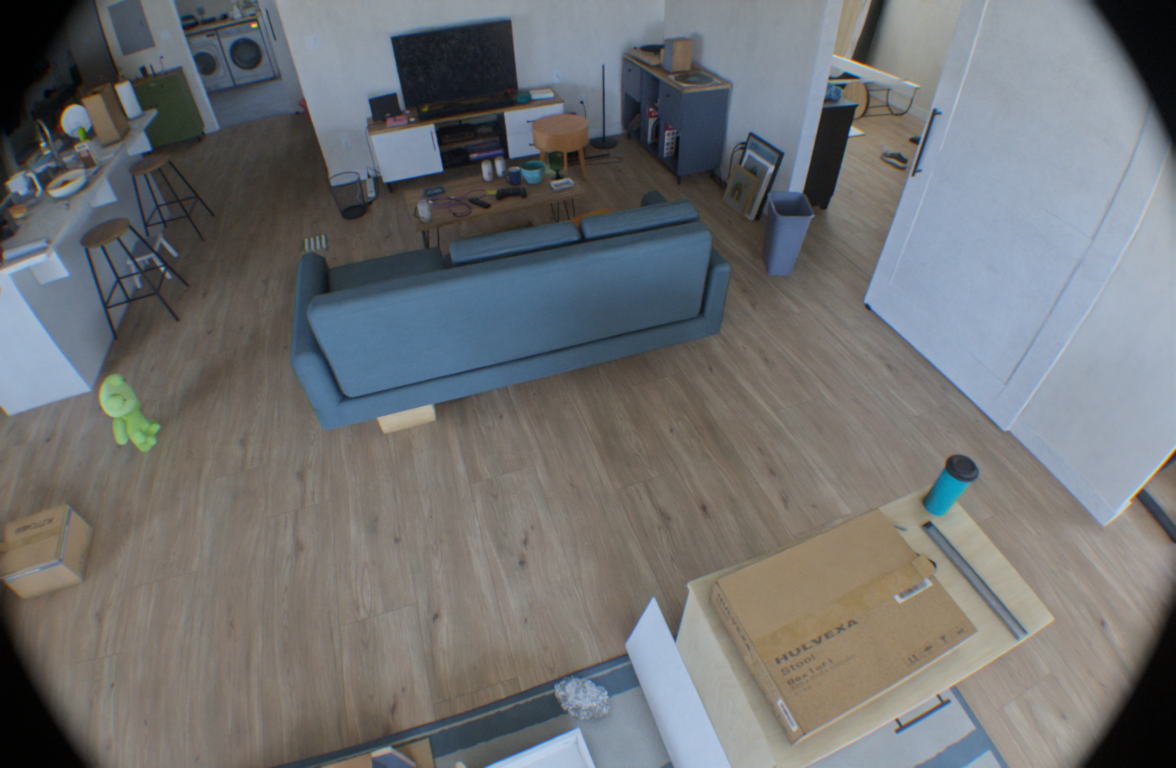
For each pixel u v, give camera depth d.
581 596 2.085
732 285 3.491
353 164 4.722
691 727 1.541
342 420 2.426
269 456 2.611
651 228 2.474
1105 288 1.960
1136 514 2.174
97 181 3.012
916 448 2.524
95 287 3.237
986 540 1.339
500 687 1.855
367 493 2.448
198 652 1.926
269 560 2.213
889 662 1.053
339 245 4.013
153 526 2.326
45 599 2.037
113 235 3.017
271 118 6.311
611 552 2.212
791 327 3.179
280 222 4.330
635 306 2.549
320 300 2.070
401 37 3.997
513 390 2.883
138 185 4.080
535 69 4.706
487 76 4.409
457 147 4.941
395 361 2.300
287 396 2.902
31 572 1.952
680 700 1.593
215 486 2.486
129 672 1.851
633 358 3.031
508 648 1.952
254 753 1.682
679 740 1.612
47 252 2.415
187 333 3.335
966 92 2.277
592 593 2.092
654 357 3.032
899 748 1.640
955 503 1.424
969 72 2.229
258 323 3.375
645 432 2.652
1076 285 2.033
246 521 2.349
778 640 1.101
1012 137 2.134
